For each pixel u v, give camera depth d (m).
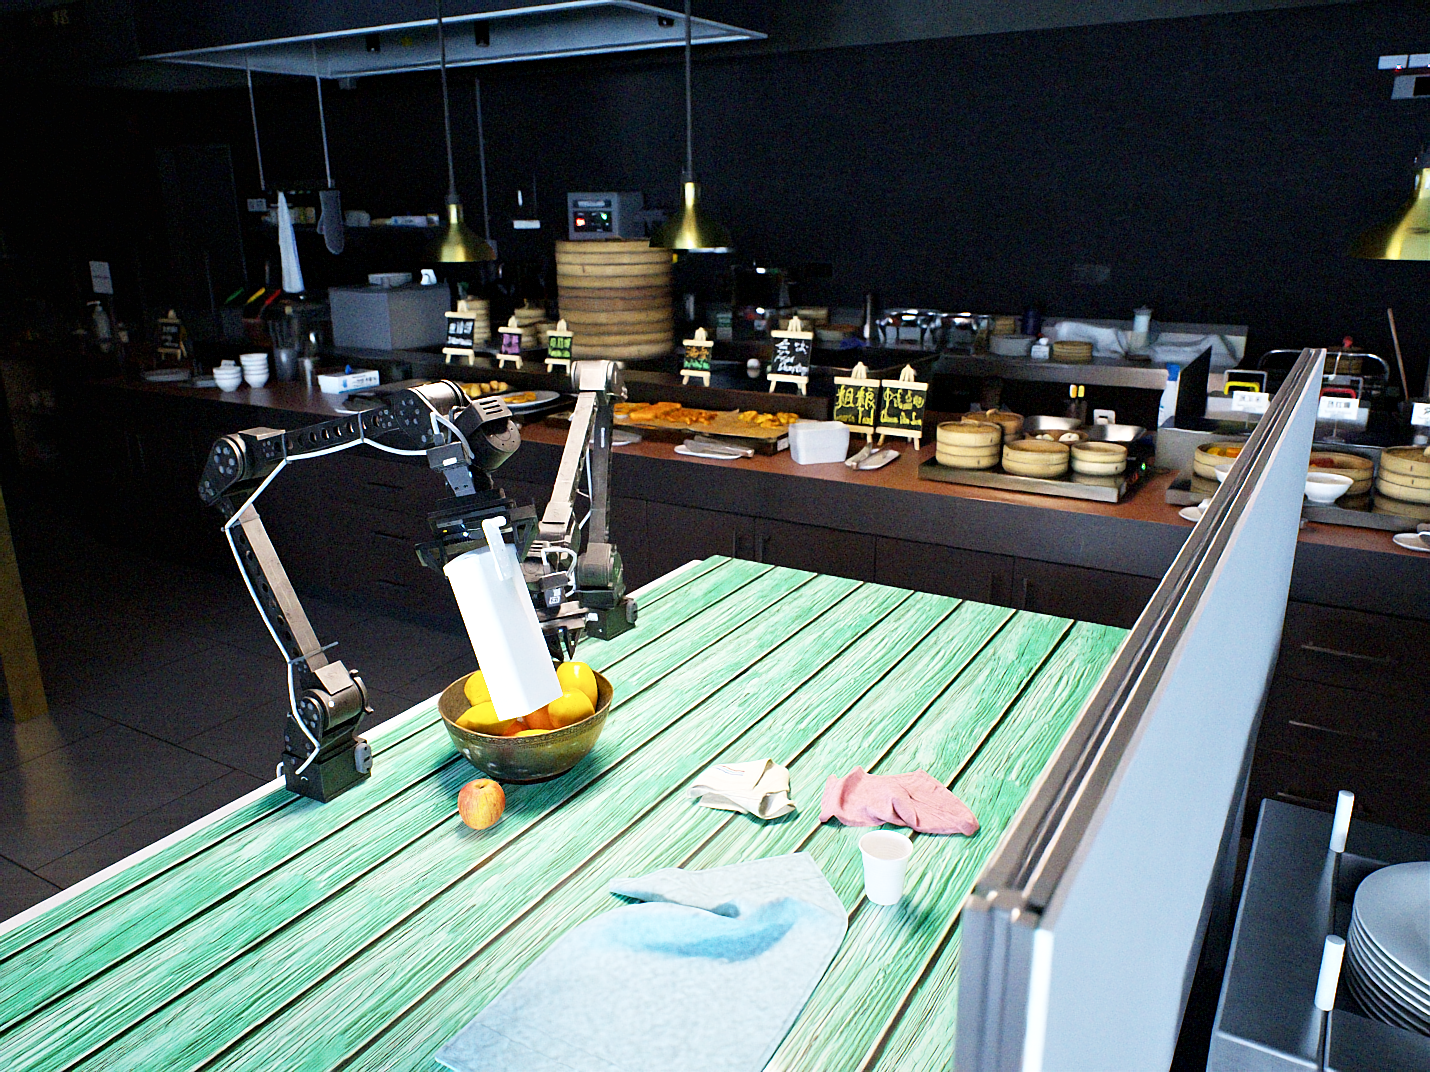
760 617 2.380
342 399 4.496
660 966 1.296
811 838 1.558
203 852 1.543
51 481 6.620
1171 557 2.692
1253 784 2.747
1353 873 1.289
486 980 1.283
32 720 3.598
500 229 7.565
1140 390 5.137
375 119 7.896
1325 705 2.610
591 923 1.346
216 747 3.403
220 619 4.454
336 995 1.261
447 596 4.124
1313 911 1.183
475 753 1.656
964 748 1.806
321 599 4.640
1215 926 2.315
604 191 6.714
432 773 1.748
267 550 1.648
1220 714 1.019
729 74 6.382
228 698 3.742
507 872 1.488
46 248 10.502
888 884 1.395
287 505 4.485
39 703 3.624
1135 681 0.653
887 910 1.399
